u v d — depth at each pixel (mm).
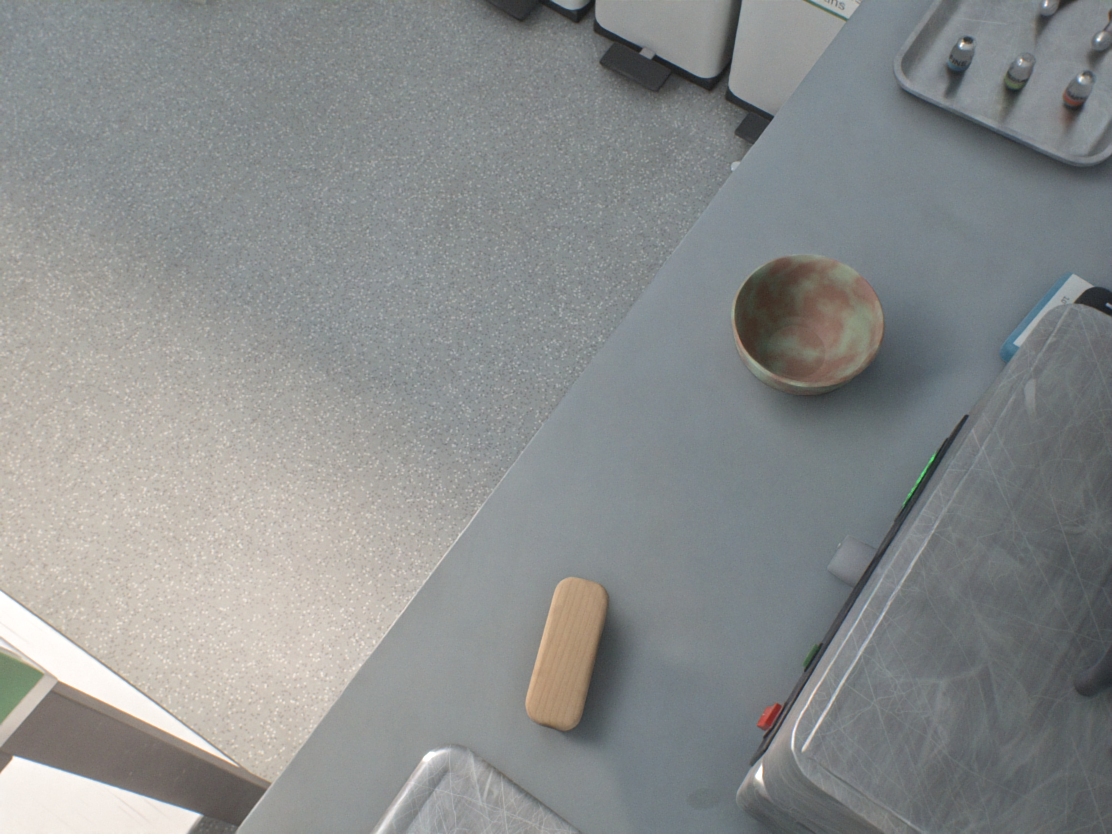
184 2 2190
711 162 2026
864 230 914
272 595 1734
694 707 770
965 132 948
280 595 1734
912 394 857
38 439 1844
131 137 2071
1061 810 535
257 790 1357
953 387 859
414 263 1958
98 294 1946
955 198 924
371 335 1905
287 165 2042
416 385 1867
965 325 879
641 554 813
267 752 1645
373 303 1929
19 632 1481
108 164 2049
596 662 783
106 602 1736
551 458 843
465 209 1999
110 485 1810
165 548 1767
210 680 1687
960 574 579
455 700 776
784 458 839
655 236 1969
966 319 881
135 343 1908
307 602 1728
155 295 1943
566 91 2094
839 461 837
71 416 1858
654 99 2082
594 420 855
